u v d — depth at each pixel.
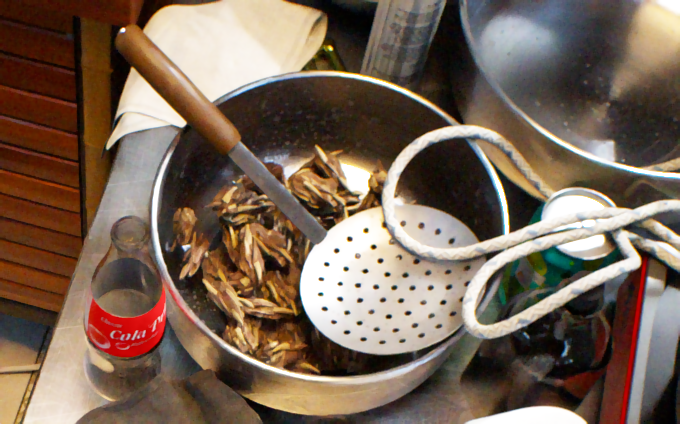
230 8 1.198
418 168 1.133
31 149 1.488
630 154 1.173
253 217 1.098
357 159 1.155
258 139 1.142
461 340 1.104
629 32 1.221
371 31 1.127
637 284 1.042
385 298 1.040
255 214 1.099
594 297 0.914
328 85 1.092
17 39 1.314
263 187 1.057
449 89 1.197
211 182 1.144
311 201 1.085
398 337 1.011
